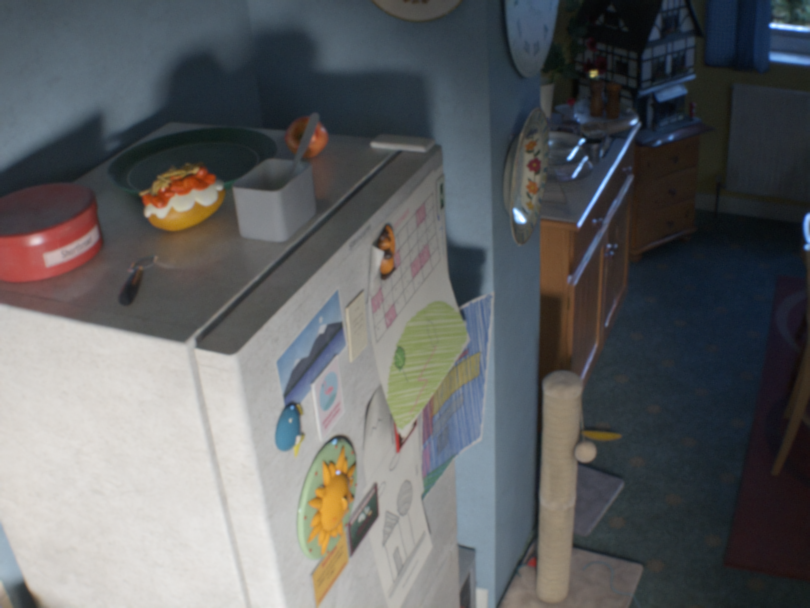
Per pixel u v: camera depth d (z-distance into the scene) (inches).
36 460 55.91
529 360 106.33
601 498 124.94
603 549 118.27
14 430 55.32
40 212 53.12
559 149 125.89
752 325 161.00
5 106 58.96
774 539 116.11
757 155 187.80
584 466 132.66
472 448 99.32
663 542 118.33
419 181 62.79
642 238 180.07
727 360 152.47
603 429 139.54
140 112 72.50
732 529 118.36
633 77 166.84
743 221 195.97
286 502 51.56
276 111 88.48
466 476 101.61
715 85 187.92
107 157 69.72
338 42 82.45
